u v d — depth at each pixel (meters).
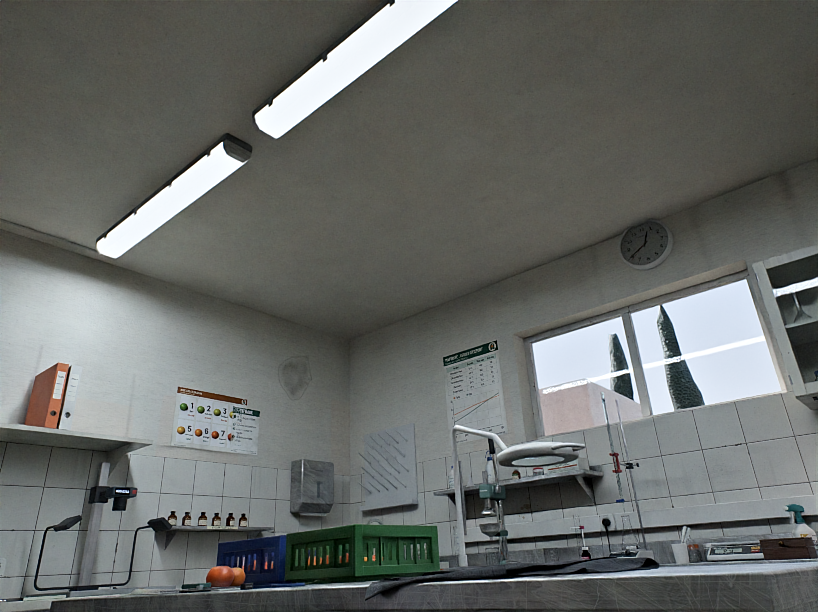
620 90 2.497
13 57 2.203
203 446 3.699
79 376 2.992
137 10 2.045
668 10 2.150
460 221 3.367
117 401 3.396
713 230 3.233
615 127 2.706
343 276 3.916
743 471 2.824
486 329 4.061
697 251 3.258
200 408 3.762
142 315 3.667
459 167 2.915
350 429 4.671
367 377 4.709
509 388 3.806
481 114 2.584
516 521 3.516
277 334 4.419
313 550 1.587
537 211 3.312
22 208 3.058
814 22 2.237
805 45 2.334
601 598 0.667
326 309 4.386
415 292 4.194
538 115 2.608
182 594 1.199
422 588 0.826
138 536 3.261
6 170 2.781
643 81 2.457
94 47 2.176
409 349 4.490
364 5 2.065
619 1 2.104
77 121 2.511
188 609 1.170
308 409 4.423
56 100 2.400
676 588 0.622
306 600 0.966
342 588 0.923
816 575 0.738
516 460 1.469
